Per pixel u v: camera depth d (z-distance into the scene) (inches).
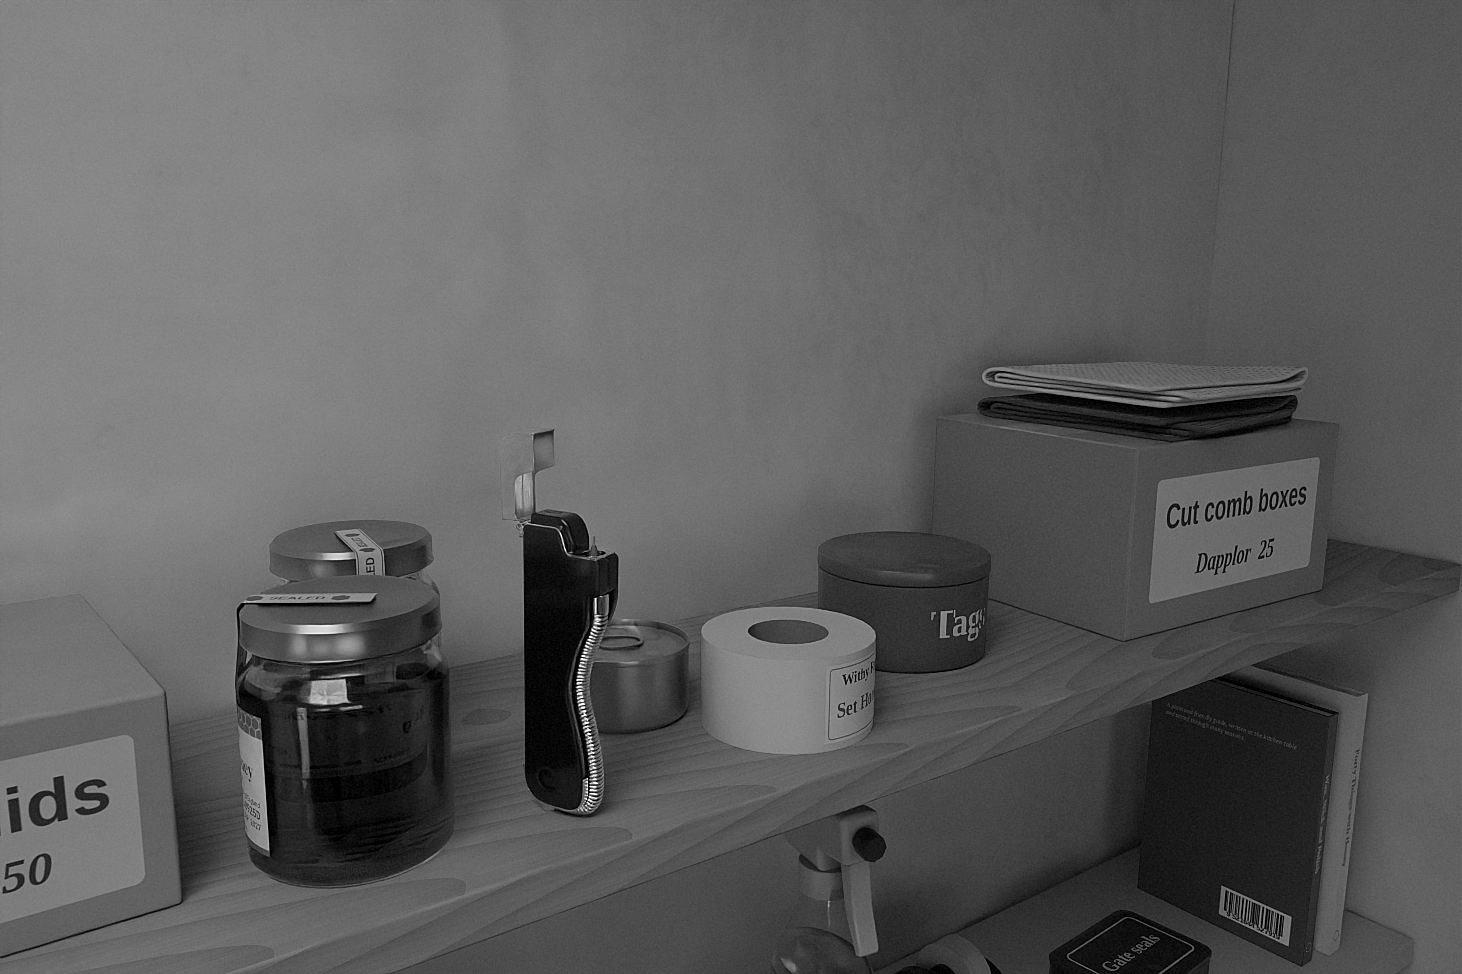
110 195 21.10
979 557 26.88
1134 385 29.07
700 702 24.32
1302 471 31.65
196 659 23.22
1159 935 37.01
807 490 32.25
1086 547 29.07
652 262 28.15
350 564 20.29
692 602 30.46
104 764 15.61
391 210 24.19
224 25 21.78
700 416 29.71
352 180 23.62
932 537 28.91
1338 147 38.35
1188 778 39.62
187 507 22.70
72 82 20.48
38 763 15.12
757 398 30.71
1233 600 30.79
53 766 15.23
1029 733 24.38
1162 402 28.79
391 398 24.82
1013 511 30.94
